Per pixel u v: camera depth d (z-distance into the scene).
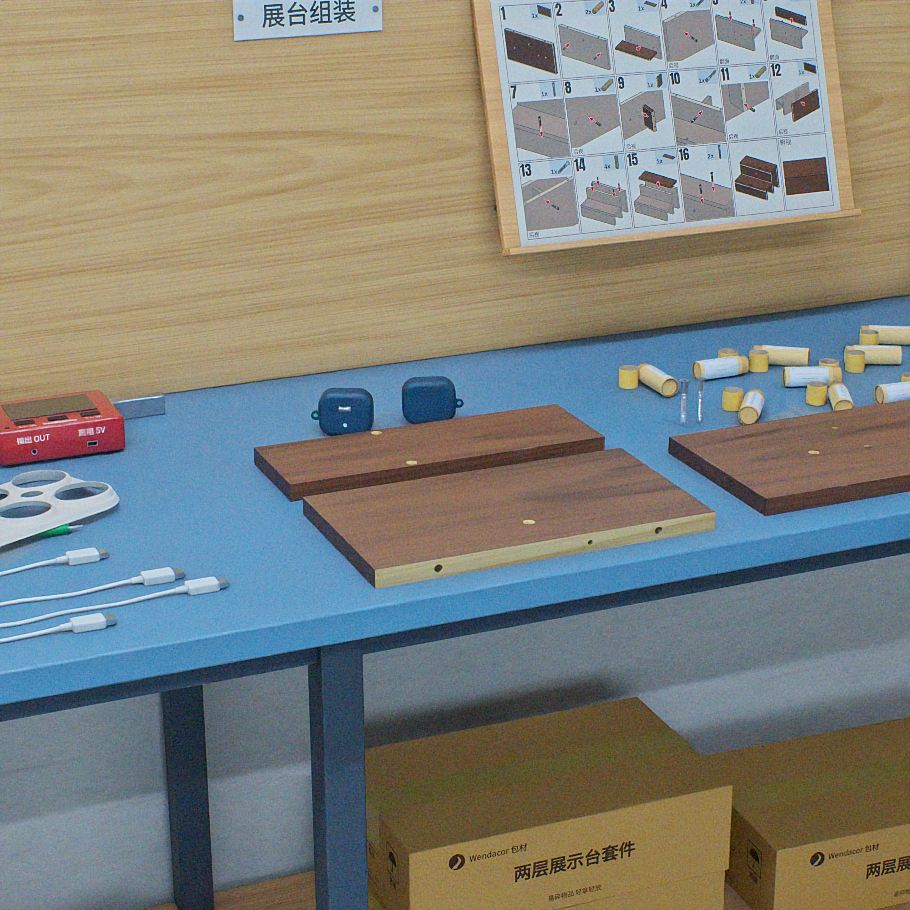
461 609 1.843
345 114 2.329
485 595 1.848
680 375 2.404
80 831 2.504
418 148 2.376
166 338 2.329
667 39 2.422
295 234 2.350
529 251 2.346
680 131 2.430
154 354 2.330
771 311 2.635
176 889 2.527
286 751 2.581
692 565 1.926
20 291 2.247
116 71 2.213
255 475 2.107
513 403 2.314
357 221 2.375
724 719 2.837
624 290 2.541
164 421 2.264
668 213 2.425
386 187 2.376
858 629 2.879
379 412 2.288
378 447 2.130
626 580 1.902
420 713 2.641
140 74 2.224
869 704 2.930
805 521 1.983
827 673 2.883
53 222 2.238
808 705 2.887
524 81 2.356
